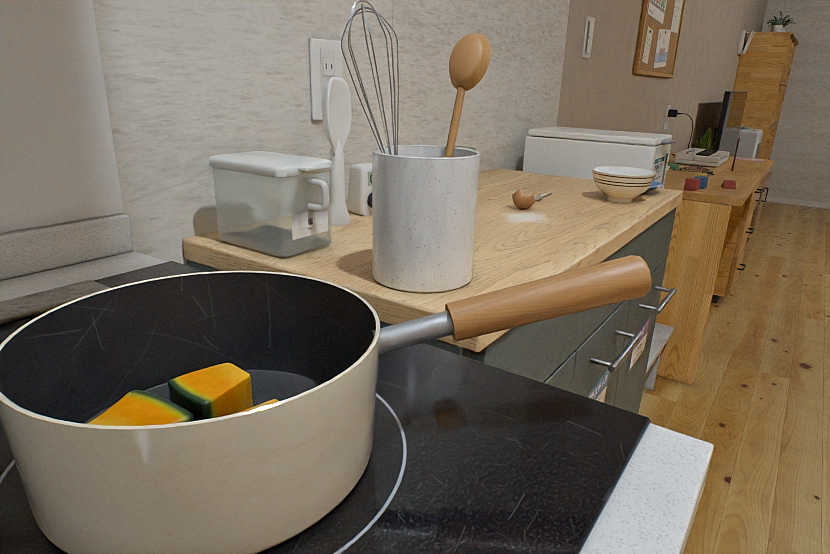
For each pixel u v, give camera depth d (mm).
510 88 1411
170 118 691
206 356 381
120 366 346
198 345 377
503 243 757
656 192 1170
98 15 600
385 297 559
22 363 278
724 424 1882
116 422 278
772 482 1608
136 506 217
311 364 380
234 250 689
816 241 4269
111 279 565
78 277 582
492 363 551
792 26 5290
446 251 558
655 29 2328
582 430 341
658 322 2136
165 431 206
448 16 1127
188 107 708
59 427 206
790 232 4521
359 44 935
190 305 367
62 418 309
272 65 800
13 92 549
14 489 279
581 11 1678
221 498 224
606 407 367
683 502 292
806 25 5230
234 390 315
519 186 1188
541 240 778
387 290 574
